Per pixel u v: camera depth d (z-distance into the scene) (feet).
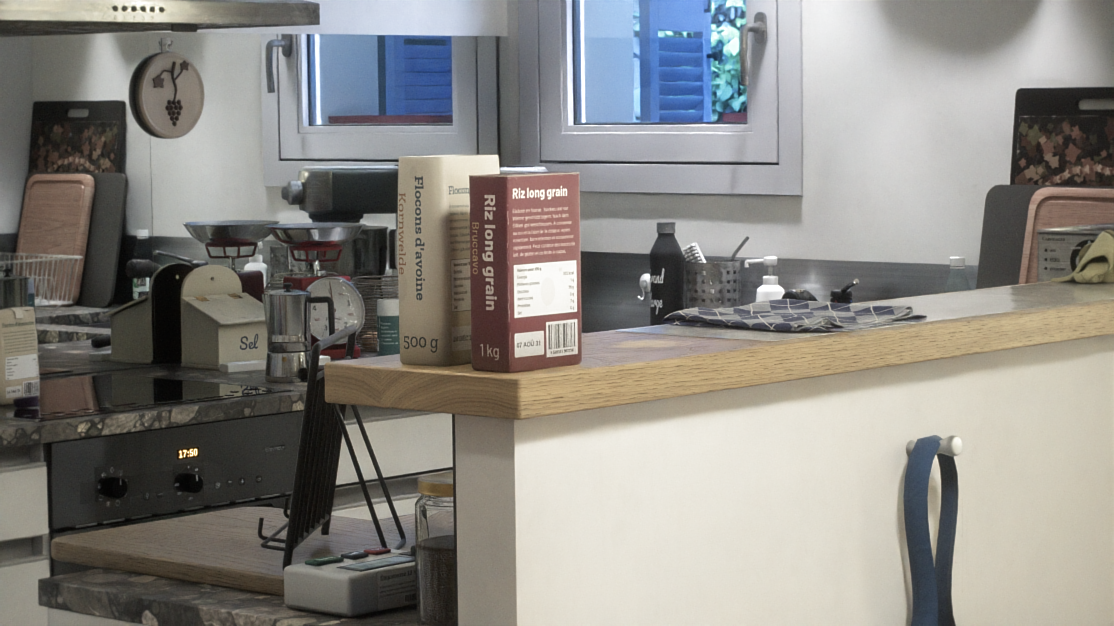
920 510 9.949
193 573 9.932
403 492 17.266
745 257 19.175
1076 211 17.151
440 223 8.664
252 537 10.496
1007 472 10.608
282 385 16.765
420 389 8.613
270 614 9.308
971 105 17.896
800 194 18.814
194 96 18.131
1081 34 17.329
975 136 17.892
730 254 19.277
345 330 10.242
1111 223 15.938
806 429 9.602
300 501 9.840
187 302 17.910
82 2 15.413
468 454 8.587
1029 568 10.759
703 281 19.250
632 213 19.836
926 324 10.046
